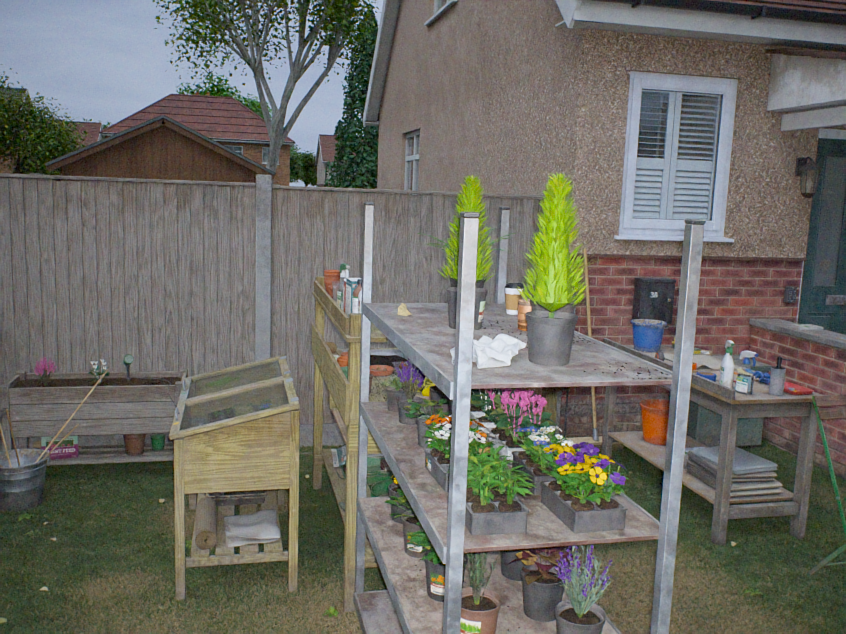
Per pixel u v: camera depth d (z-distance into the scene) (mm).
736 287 6133
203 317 5274
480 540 1833
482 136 7854
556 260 1924
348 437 3256
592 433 6043
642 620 3400
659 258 5939
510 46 7048
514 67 6952
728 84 5884
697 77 5820
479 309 2425
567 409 5958
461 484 1729
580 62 5565
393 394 2874
